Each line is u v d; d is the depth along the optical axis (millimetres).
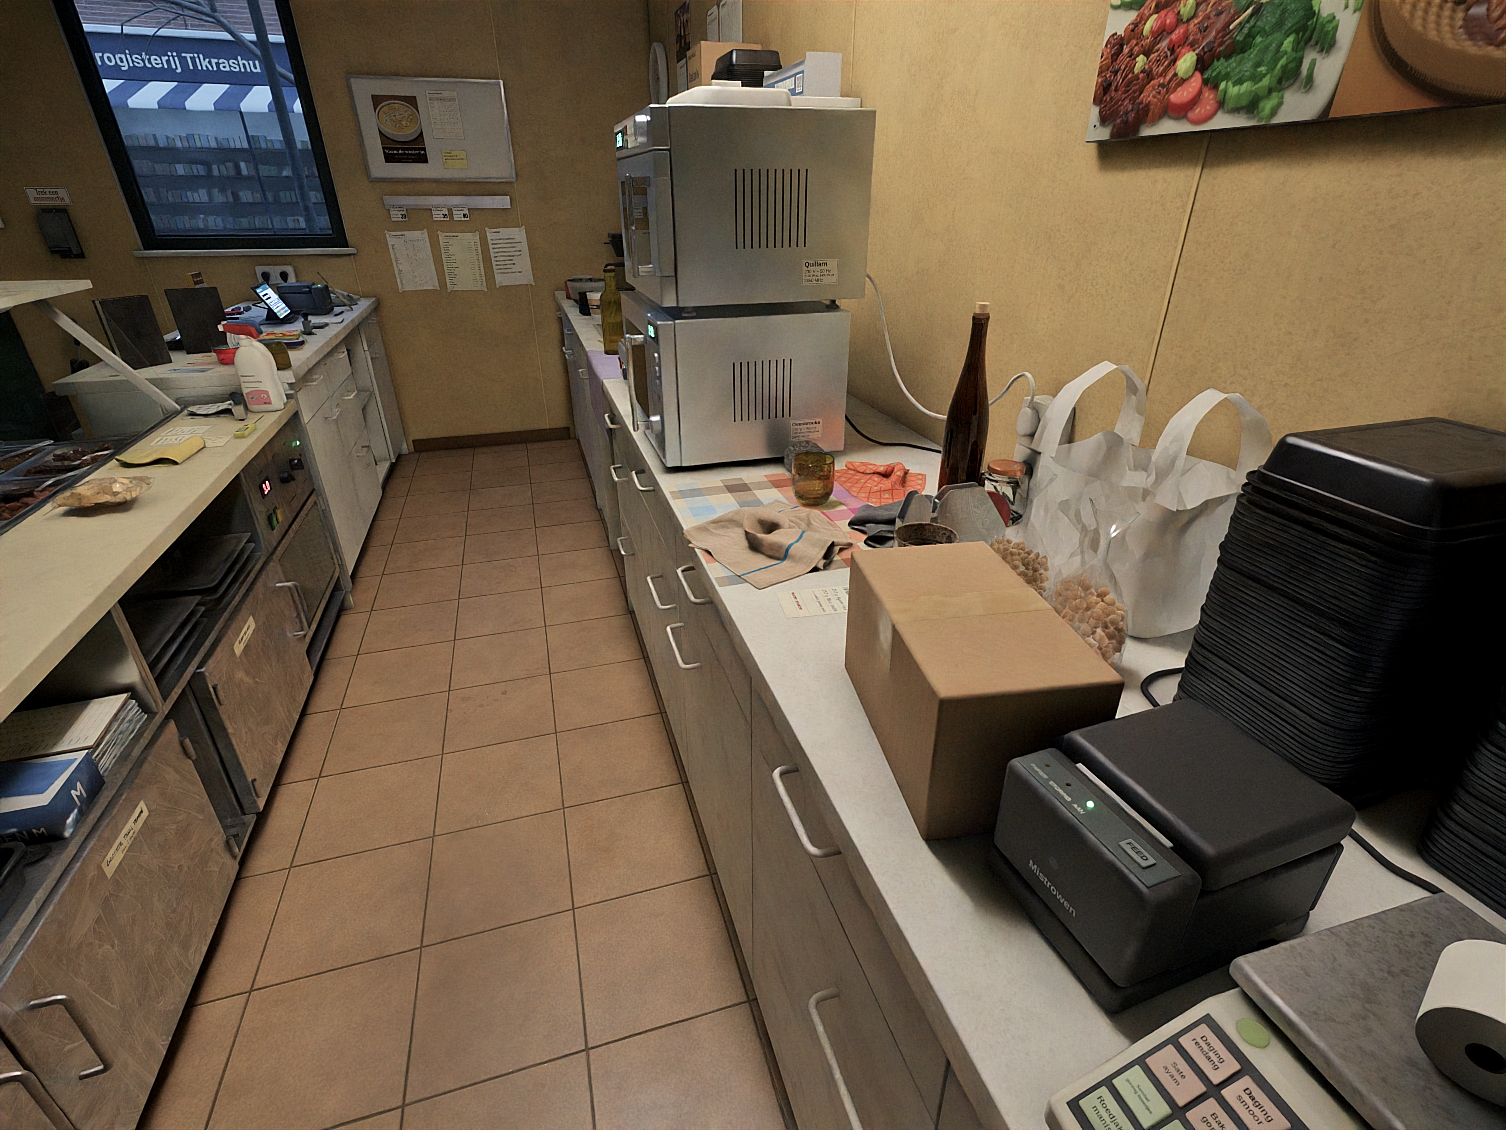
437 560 3222
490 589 2984
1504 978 380
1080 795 546
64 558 1379
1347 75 782
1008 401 1432
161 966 1302
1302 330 881
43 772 1171
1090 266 1185
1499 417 717
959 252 1522
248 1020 1441
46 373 3891
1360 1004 420
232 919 1640
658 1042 1394
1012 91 1307
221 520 1986
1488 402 723
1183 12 950
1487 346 719
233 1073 1357
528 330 4453
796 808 928
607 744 2141
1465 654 657
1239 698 753
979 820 662
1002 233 1383
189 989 1377
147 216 3759
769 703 887
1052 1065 497
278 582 2082
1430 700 671
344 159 3850
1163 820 515
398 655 2562
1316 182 845
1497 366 713
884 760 760
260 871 1754
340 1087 1332
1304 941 454
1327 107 803
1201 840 495
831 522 1301
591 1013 1444
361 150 3854
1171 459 864
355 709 2296
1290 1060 416
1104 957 515
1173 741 582
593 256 4378
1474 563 602
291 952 1567
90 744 1248
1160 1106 419
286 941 1590
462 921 1627
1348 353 836
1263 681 726
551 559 3225
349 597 2834
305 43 3617
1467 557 605
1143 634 960
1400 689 651
